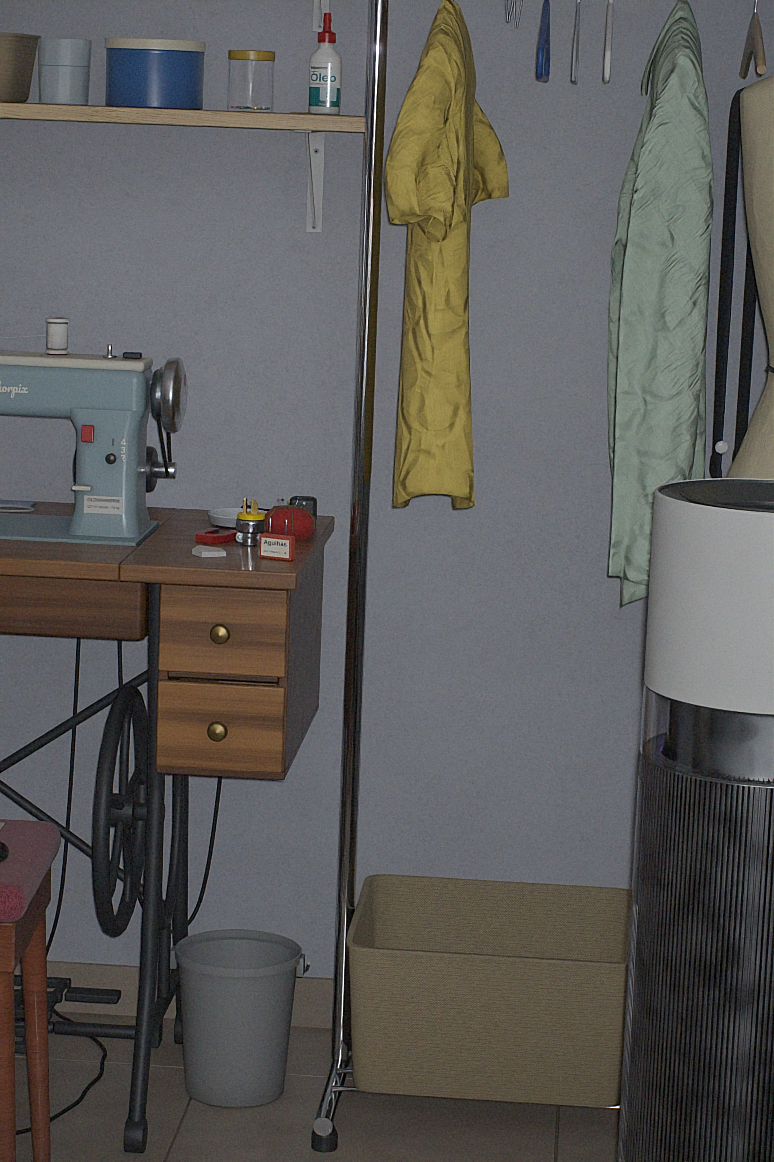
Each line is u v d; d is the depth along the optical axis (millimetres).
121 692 3478
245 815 3835
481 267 3673
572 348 3682
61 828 3683
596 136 3629
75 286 3721
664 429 3156
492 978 3407
